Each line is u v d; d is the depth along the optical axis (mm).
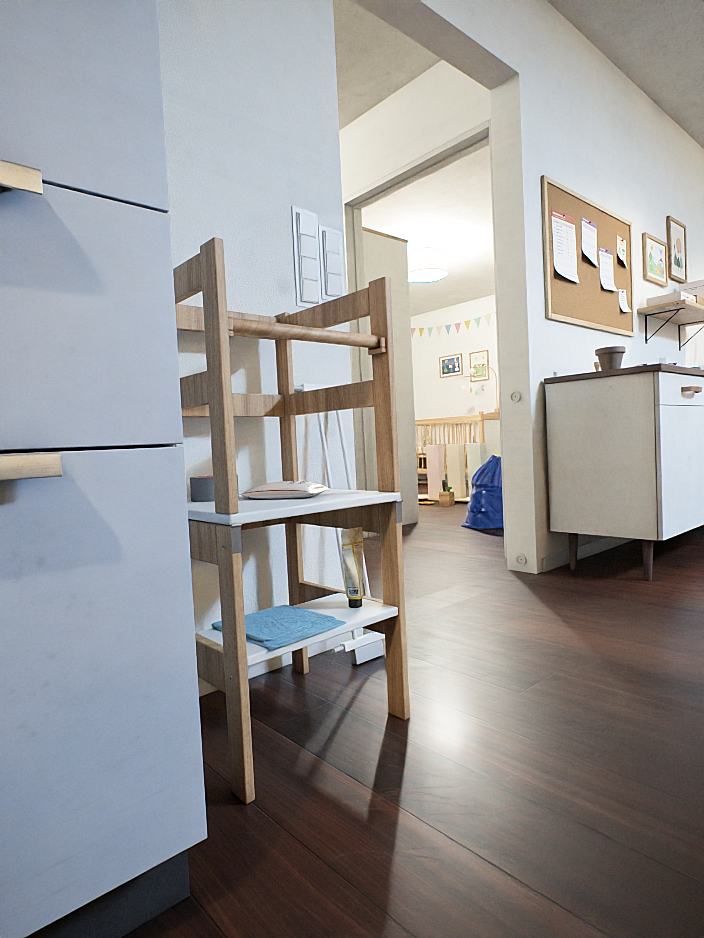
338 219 1642
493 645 1577
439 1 1949
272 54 1490
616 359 2247
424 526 3826
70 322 583
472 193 4306
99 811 602
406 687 1179
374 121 3141
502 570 2457
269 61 1484
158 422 645
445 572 2471
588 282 2659
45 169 568
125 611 620
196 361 1345
